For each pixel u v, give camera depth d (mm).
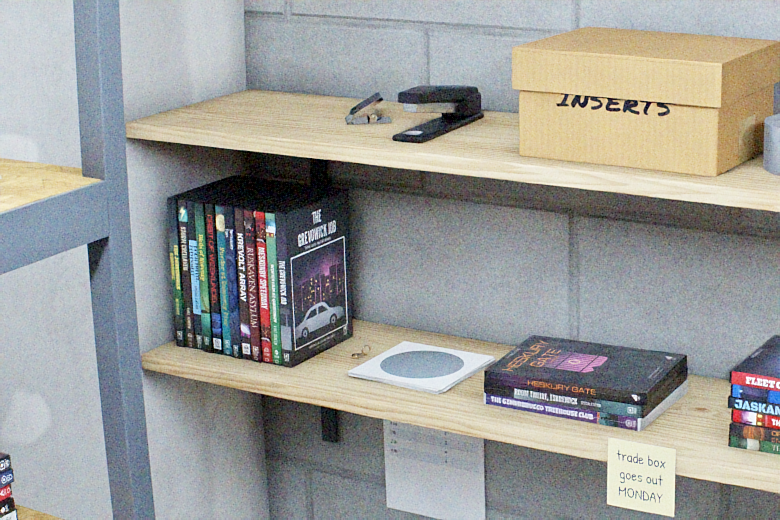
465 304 2038
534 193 1960
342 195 1982
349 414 2158
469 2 1938
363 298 2103
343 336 2020
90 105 1362
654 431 1745
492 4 1926
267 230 1891
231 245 1915
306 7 2039
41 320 1797
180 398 2051
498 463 2073
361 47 2017
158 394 2009
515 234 1985
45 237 1309
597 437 1727
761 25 1791
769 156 1639
